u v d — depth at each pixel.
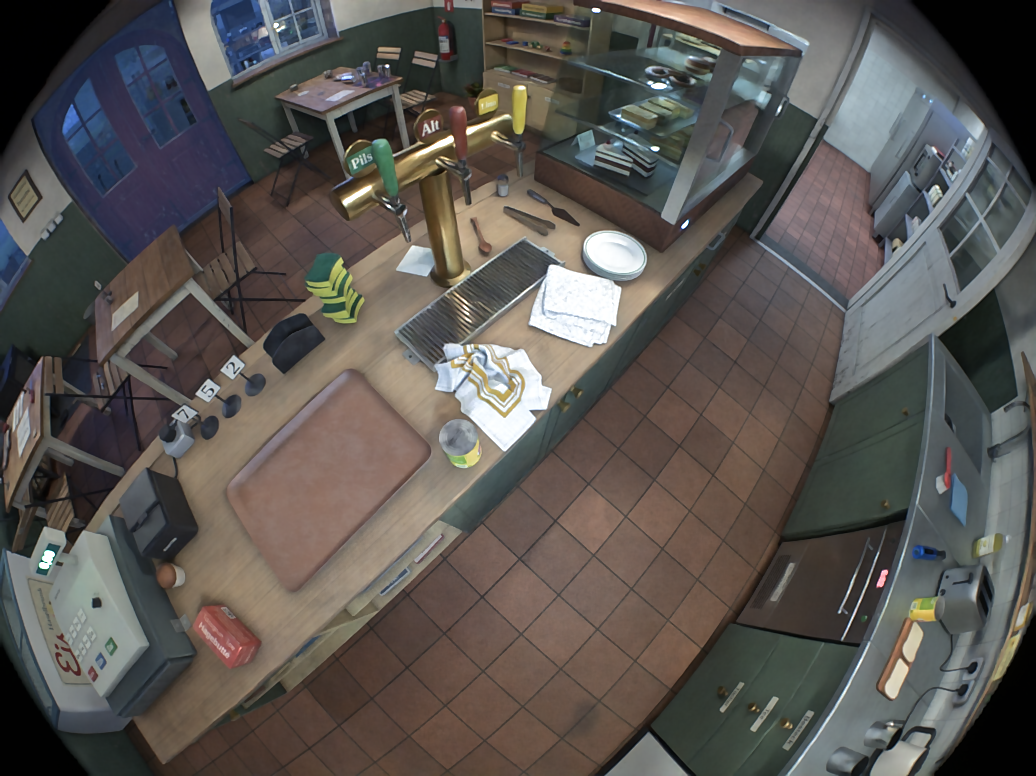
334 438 0.783
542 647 1.353
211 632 0.522
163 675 0.451
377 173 0.583
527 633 1.379
